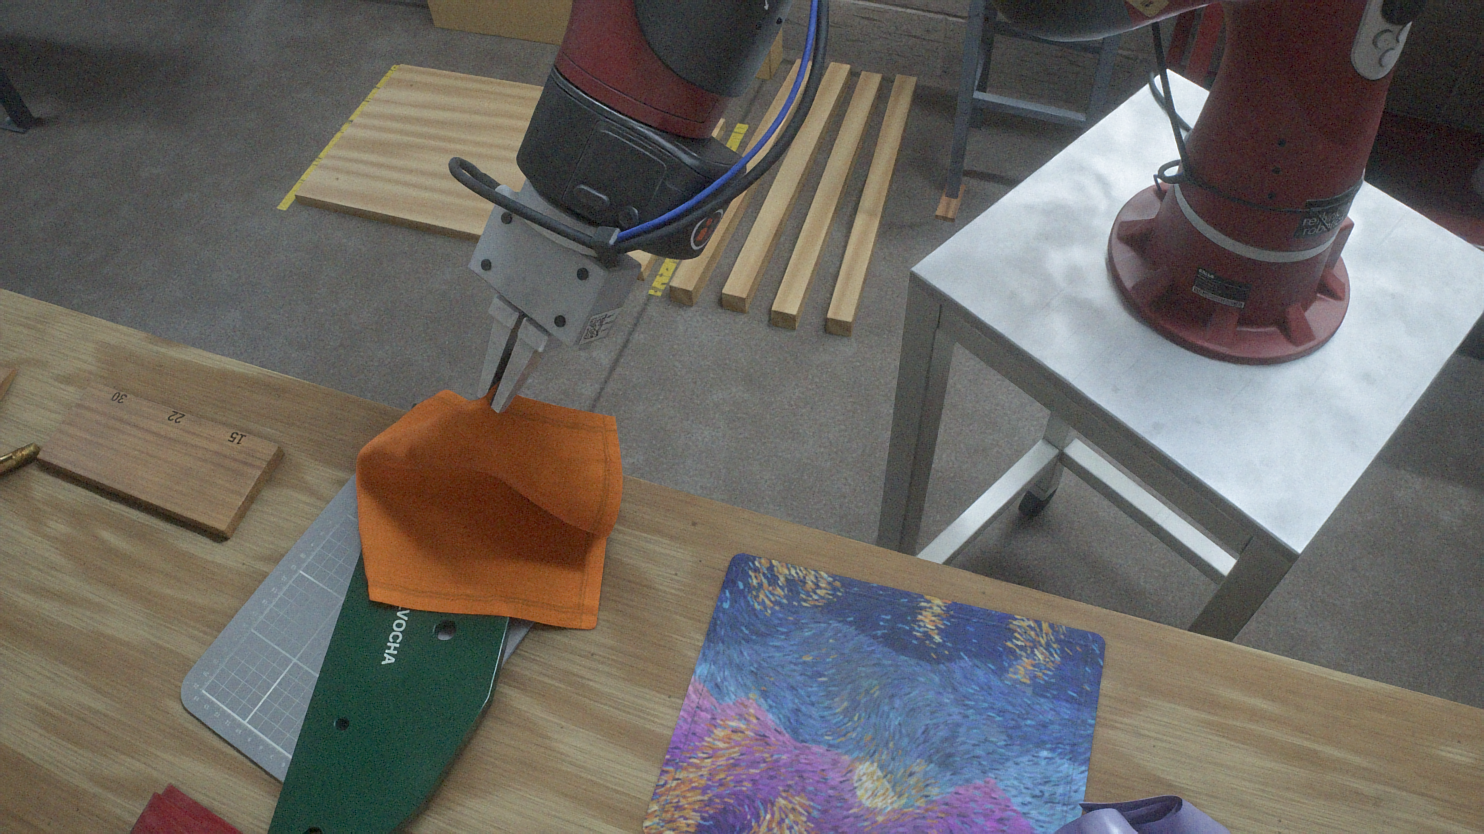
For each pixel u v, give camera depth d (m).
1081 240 0.919
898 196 2.138
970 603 0.668
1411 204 1.857
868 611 0.668
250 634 0.683
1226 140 0.750
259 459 0.753
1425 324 0.843
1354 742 0.593
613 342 1.971
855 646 0.655
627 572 0.697
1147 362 0.840
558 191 0.506
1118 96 2.213
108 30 2.740
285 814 0.596
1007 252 0.916
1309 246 0.775
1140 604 1.607
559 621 0.675
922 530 1.710
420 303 2.060
